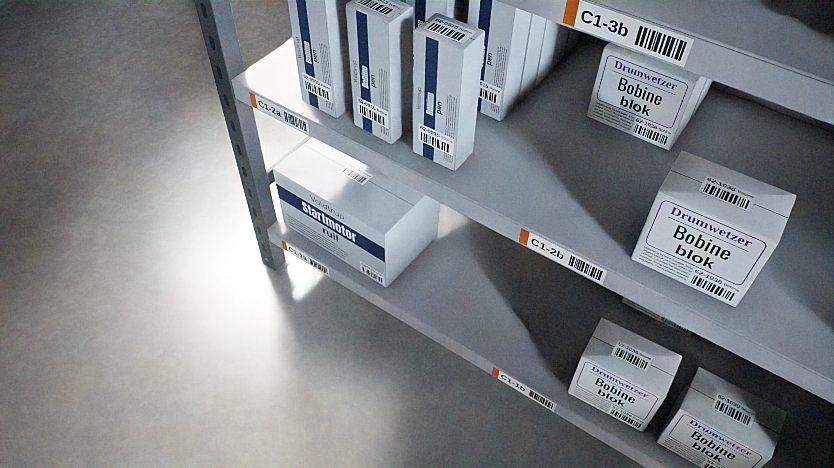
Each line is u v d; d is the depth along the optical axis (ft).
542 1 1.910
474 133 2.766
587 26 1.874
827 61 1.634
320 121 2.971
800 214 2.634
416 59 2.484
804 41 1.689
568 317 3.596
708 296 2.372
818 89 1.612
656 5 1.791
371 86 2.714
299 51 2.841
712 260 2.261
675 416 2.927
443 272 3.786
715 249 2.224
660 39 1.771
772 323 2.300
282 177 3.656
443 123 2.622
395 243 3.519
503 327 3.552
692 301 2.358
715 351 3.466
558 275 3.779
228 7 2.947
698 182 2.235
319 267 3.884
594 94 2.907
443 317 3.590
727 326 2.291
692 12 1.771
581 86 3.152
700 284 2.361
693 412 2.857
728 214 2.142
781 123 2.993
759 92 1.704
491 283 3.739
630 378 2.961
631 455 3.181
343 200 3.513
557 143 2.891
